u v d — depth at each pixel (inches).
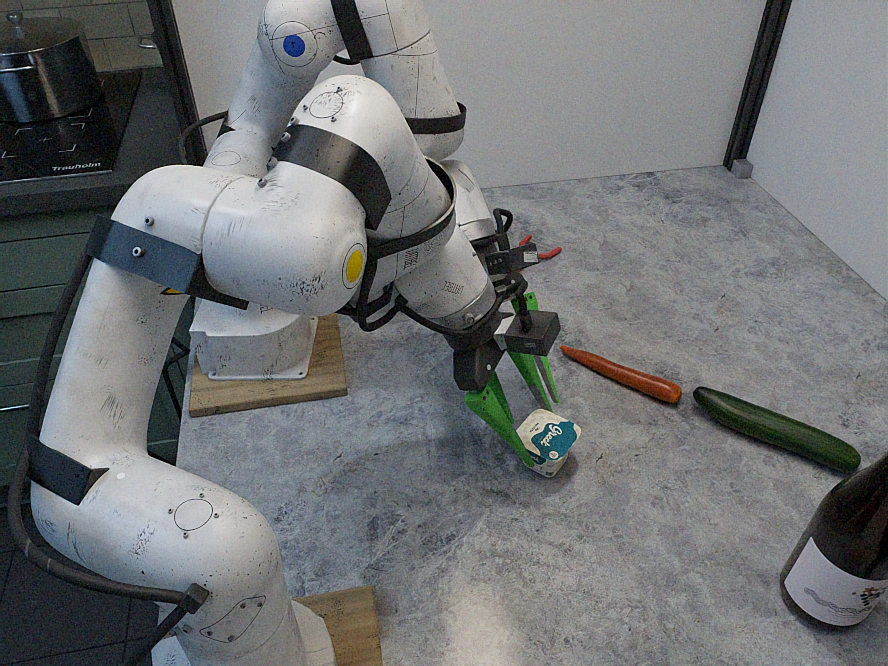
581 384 36.56
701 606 27.16
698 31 47.81
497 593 27.63
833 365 37.60
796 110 47.58
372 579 28.10
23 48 53.43
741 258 45.37
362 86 17.50
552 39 46.21
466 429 34.21
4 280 52.77
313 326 38.97
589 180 53.41
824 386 36.38
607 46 47.25
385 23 25.77
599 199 51.20
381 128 17.30
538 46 46.33
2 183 49.17
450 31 44.59
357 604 26.64
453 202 21.97
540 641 26.14
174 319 19.51
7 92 54.82
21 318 55.51
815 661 25.48
